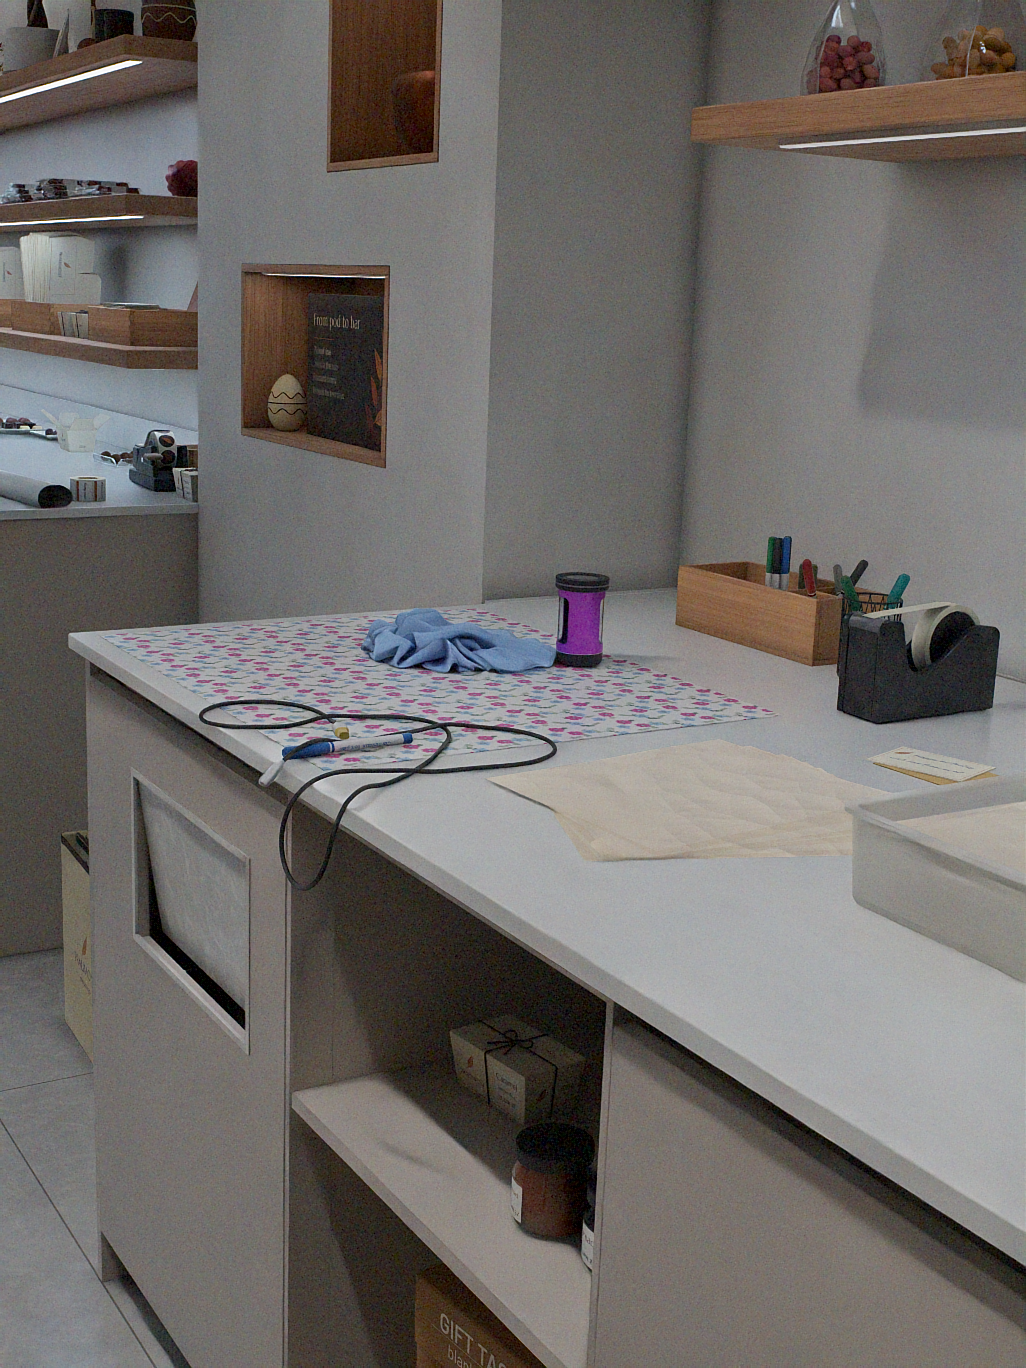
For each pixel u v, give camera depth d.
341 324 2.978
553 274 2.468
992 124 1.675
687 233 2.573
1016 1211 0.865
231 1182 1.881
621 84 2.459
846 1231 0.992
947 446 2.183
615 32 2.436
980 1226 0.873
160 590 3.496
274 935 1.711
